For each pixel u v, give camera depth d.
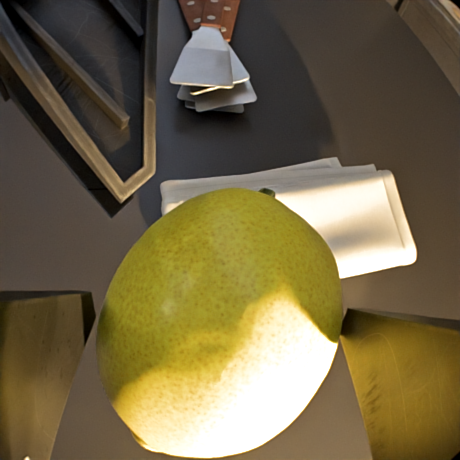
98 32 0.090
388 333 0.083
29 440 0.062
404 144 0.496
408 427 0.065
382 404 0.080
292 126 0.473
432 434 0.056
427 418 0.059
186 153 0.428
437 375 0.060
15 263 0.342
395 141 0.495
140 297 0.097
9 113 0.418
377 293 0.389
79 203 0.381
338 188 0.357
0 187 0.374
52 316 0.080
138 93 0.093
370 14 0.658
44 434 0.071
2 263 0.339
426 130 0.521
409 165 0.480
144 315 0.094
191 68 0.432
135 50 0.093
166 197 0.372
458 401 0.051
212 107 0.436
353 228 0.348
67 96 0.087
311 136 0.470
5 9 0.080
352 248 0.338
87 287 0.345
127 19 0.087
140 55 0.093
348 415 0.328
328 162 0.406
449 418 0.052
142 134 0.091
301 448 0.309
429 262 0.417
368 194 0.356
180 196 0.369
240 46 0.530
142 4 0.091
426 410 0.060
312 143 0.465
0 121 0.411
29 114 0.127
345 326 0.112
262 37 0.550
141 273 0.101
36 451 0.064
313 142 0.466
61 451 0.275
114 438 0.290
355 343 0.102
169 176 0.412
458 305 0.399
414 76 0.582
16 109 0.422
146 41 0.085
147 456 0.288
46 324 0.076
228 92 0.445
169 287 0.094
